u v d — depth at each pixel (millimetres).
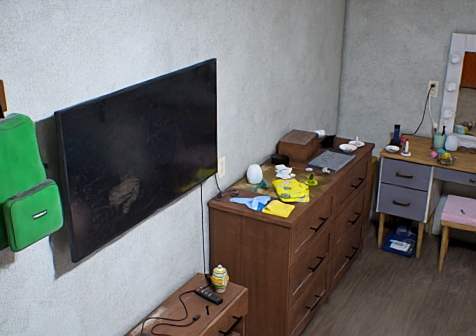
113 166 2194
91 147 2070
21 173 1773
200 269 3166
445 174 3882
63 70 2039
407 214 4107
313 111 4160
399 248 4288
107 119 2115
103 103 2081
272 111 3572
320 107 4265
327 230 3411
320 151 3769
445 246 3978
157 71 2503
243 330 3086
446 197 4417
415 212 4073
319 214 3257
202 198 3039
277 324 3133
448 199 4058
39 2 1894
